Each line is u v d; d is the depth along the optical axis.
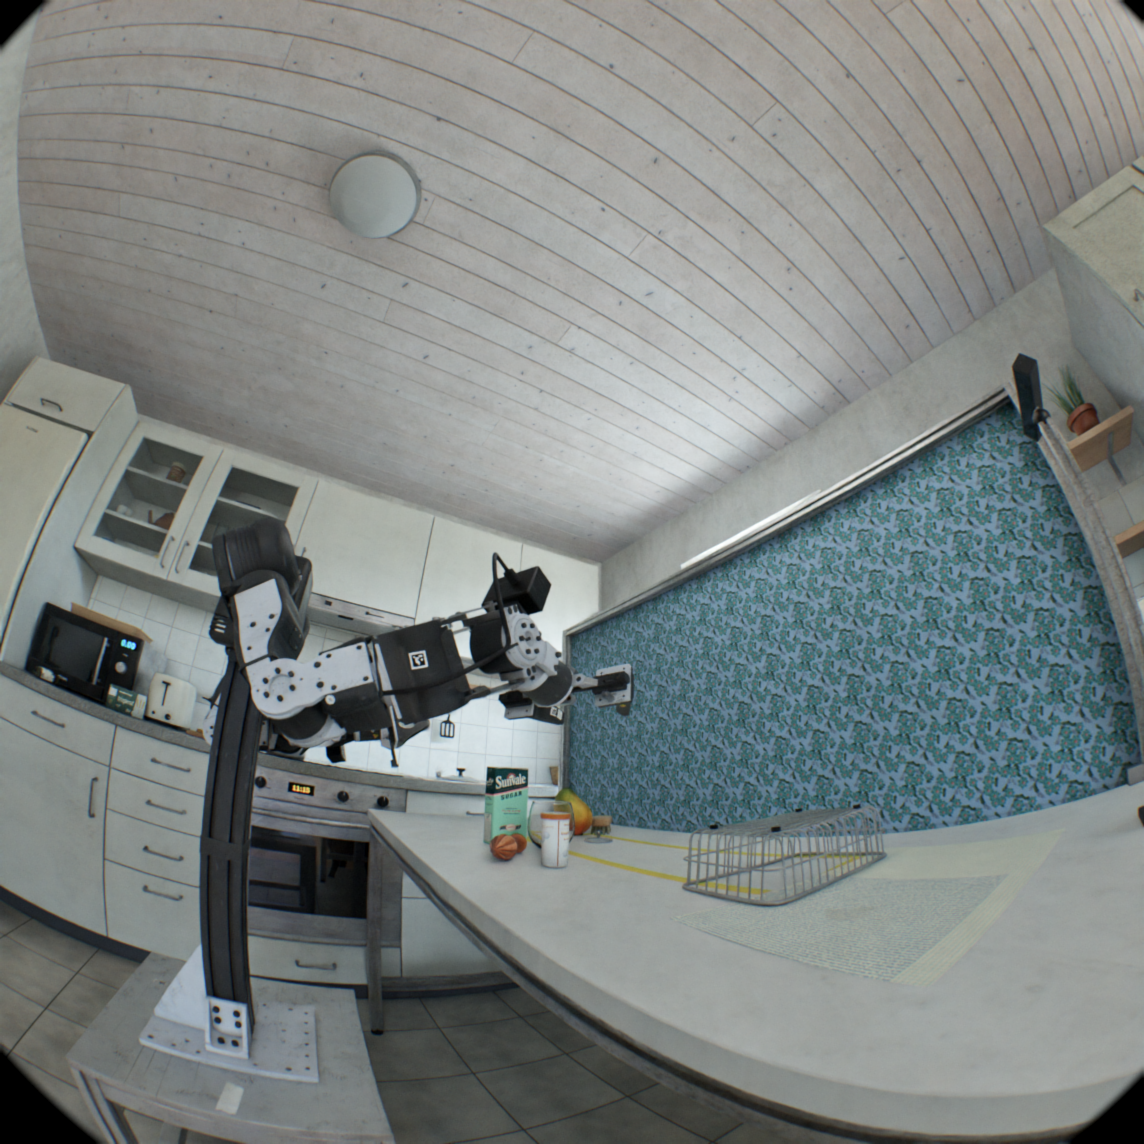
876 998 0.141
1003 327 1.133
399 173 0.932
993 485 0.621
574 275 1.322
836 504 0.940
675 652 1.275
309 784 1.202
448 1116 0.446
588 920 0.372
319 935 0.969
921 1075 0.061
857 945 0.223
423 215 1.102
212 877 0.366
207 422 1.812
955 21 0.324
